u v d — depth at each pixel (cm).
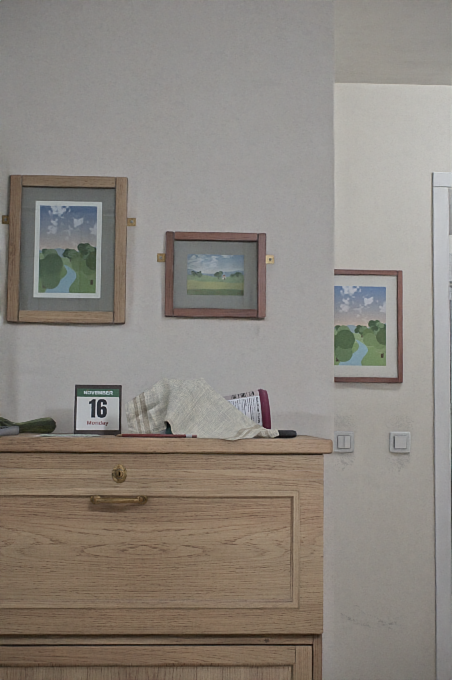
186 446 202.6
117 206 249.6
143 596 201.2
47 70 253.8
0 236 250.0
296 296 252.6
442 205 383.1
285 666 204.1
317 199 254.7
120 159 253.0
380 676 369.7
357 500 374.2
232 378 250.2
